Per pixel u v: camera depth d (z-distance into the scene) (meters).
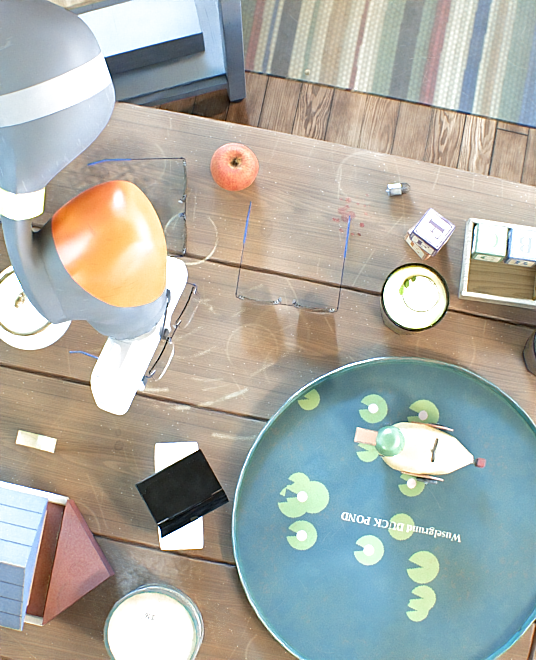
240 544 1.650
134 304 1.346
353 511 1.654
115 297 1.316
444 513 1.653
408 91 2.511
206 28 2.375
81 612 1.644
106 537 1.665
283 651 1.636
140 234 1.287
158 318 1.434
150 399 1.679
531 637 1.636
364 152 1.720
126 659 1.551
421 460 1.582
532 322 1.689
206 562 1.652
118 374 1.462
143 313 1.387
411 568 1.644
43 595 1.612
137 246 1.286
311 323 1.691
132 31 2.270
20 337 1.602
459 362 1.683
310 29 2.529
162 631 1.555
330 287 1.697
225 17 2.034
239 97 2.477
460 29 2.528
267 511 1.655
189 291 1.697
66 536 1.607
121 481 1.665
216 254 1.703
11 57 1.210
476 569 1.643
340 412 1.671
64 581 1.600
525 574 1.642
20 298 1.558
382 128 2.506
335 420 1.670
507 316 1.690
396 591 1.641
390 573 1.644
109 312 1.335
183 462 1.583
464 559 1.645
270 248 1.704
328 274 1.699
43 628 1.641
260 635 1.639
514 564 1.644
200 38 2.296
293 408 1.672
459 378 1.676
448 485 1.658
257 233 1.707
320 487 1.659
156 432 1.673
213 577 1.649
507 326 1.689
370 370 1.678
